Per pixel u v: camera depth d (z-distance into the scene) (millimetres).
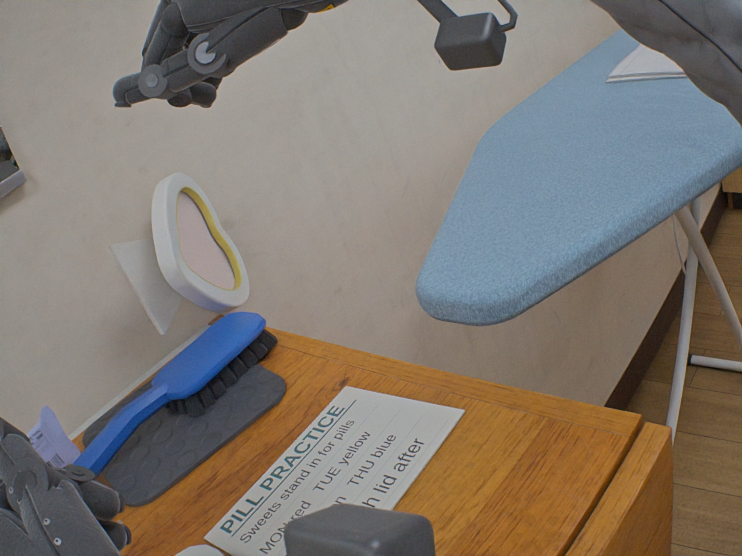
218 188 635
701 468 1204
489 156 705
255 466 409
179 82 315
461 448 361
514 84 995
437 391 414
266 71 660
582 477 308
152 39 318
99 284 552
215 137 625
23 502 179
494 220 560
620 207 499
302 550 110
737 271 1726
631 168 555
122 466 451
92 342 550
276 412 456
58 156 509
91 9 508
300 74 693
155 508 400
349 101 748
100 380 558
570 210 526
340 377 467
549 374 1160
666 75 751
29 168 490
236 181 649
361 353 486
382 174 799
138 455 457
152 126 574
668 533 354
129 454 462
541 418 358
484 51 241
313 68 705
